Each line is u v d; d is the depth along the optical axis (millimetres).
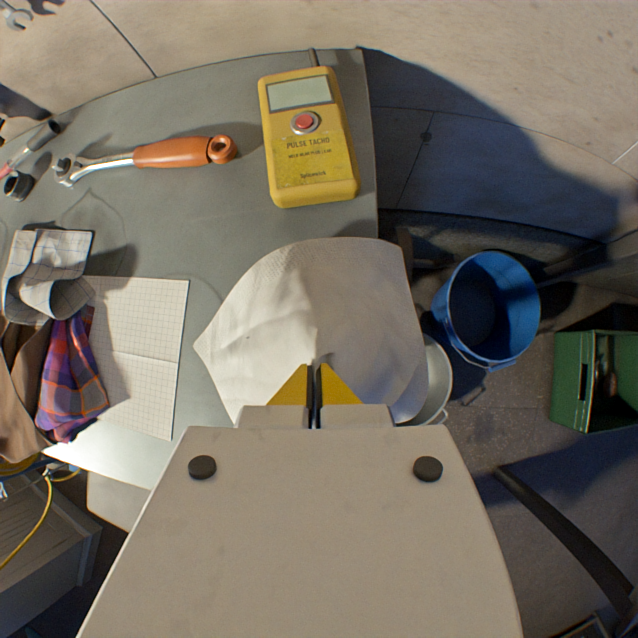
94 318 258
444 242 669
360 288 171
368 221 198
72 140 275
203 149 212
